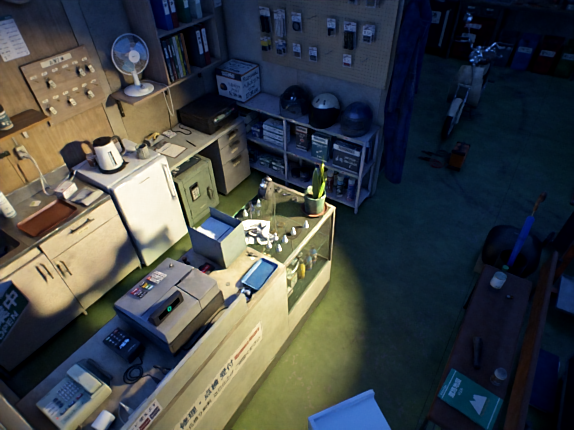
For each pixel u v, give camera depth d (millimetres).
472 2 5573
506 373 1909
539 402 2274
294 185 3899
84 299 2743
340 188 3534
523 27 5898
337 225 3463
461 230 3385
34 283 2372
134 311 1613
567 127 4581
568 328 2680
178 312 1589
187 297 1642
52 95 2469
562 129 4552
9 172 2439
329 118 3322
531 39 5712
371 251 3227
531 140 4399
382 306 2833
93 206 2517
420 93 5322
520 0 5436
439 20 5941
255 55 3508
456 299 2866
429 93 5315
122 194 2626
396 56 2686
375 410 1567
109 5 2582
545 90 5284
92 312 2852
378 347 2600
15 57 2242
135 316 1600
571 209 3552
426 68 5925
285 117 3351
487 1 5462
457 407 1881
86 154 2676
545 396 2299
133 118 3054
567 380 2289
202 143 3220
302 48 3170
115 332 1688
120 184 2596
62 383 1535
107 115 2854
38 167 2577
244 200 3744
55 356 2608
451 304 2835
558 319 2732
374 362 2524
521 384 1721
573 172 3951
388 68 2868
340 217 3539
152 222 2966
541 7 5182
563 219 3459
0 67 2202
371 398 1602
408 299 2873
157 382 1479
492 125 4659
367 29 2707
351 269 3092
